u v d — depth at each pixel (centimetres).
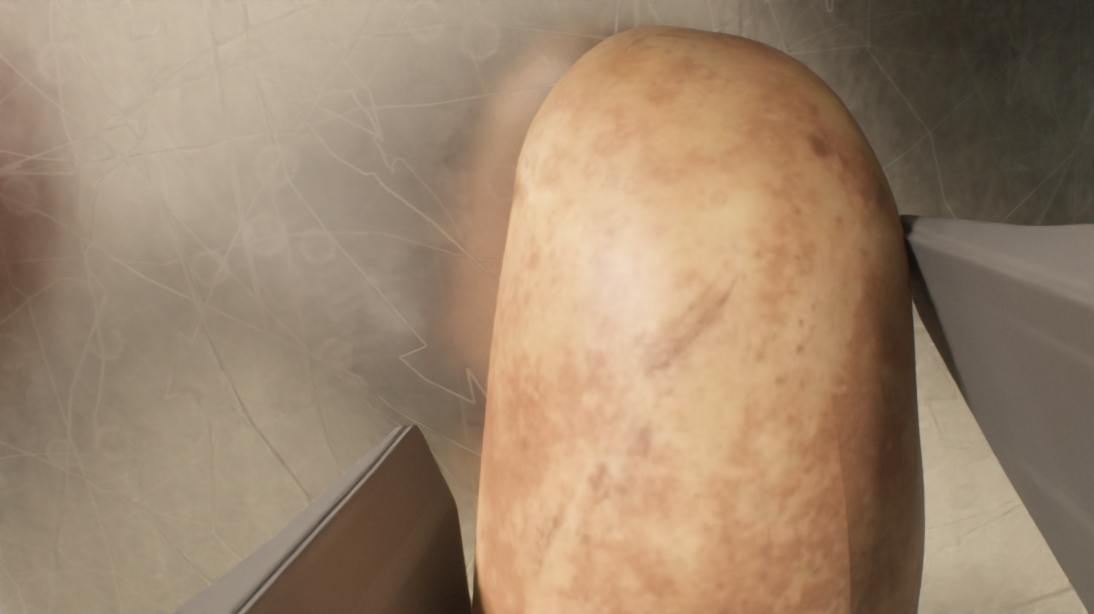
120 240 11.2
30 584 12.4
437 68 11.2
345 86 11.1
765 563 7.3
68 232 11.1
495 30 11.2
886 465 7.9
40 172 10.9
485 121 11.5
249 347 11.9
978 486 14.0
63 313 11.4
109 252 11.3
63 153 10.9
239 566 7.7
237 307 11.7
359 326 12.0
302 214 11.5
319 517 8.2
